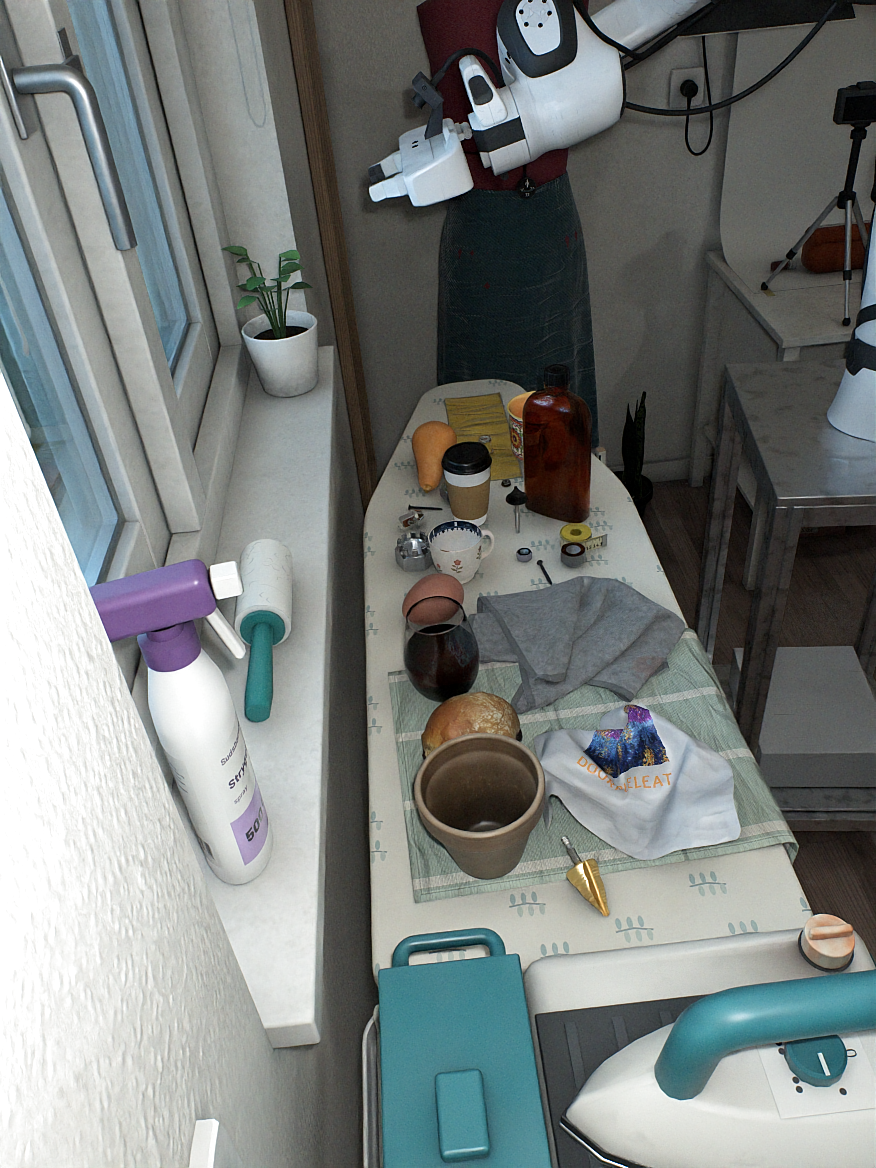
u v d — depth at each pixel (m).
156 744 0.697
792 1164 0.537
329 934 0.880
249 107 1.156
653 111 1.223
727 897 0.815
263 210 1.232
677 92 2.274
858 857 1.858
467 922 0.816
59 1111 0.285
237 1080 0.495
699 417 2.773
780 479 1.367
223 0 1.085
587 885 0.811
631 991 0.665
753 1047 0.570
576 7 1.102
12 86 0.626
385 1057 0.609
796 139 2.342
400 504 1.341
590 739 0.938
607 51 1.075
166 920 0.407
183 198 1.141
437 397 1.589
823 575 2.543
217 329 1.244
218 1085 0.458
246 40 1.112
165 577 0.526
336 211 2.078
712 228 2.494
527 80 1.087
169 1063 0.390
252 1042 0.536
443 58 1.827
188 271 1.135
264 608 0.818
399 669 1.073
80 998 0.309
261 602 0.818
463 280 2.074
